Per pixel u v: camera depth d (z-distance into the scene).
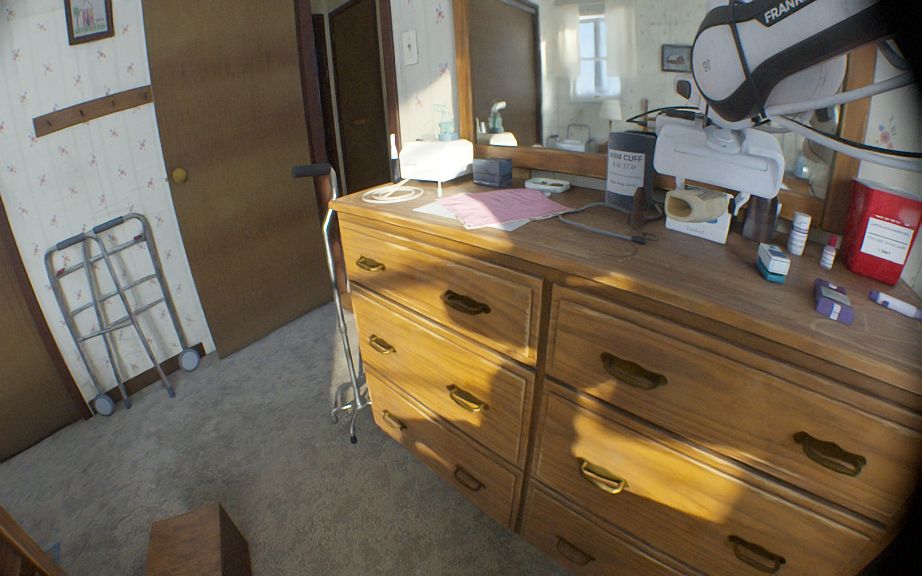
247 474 1.117
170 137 1.291
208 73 1.340
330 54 3.325
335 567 0.839
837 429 0.236
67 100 0.984
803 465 0.273
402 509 1.005
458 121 1.095
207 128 1.415
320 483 1.096
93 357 1.305
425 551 0.879
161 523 0.709
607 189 0.691
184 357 1.613
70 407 1.236
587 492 0.572
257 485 1.078
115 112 1.169
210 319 1.641
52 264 1.088
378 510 1.005
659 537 0.472
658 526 0.469
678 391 0.397
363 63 3.034
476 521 0.949
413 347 0.838
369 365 1.081
